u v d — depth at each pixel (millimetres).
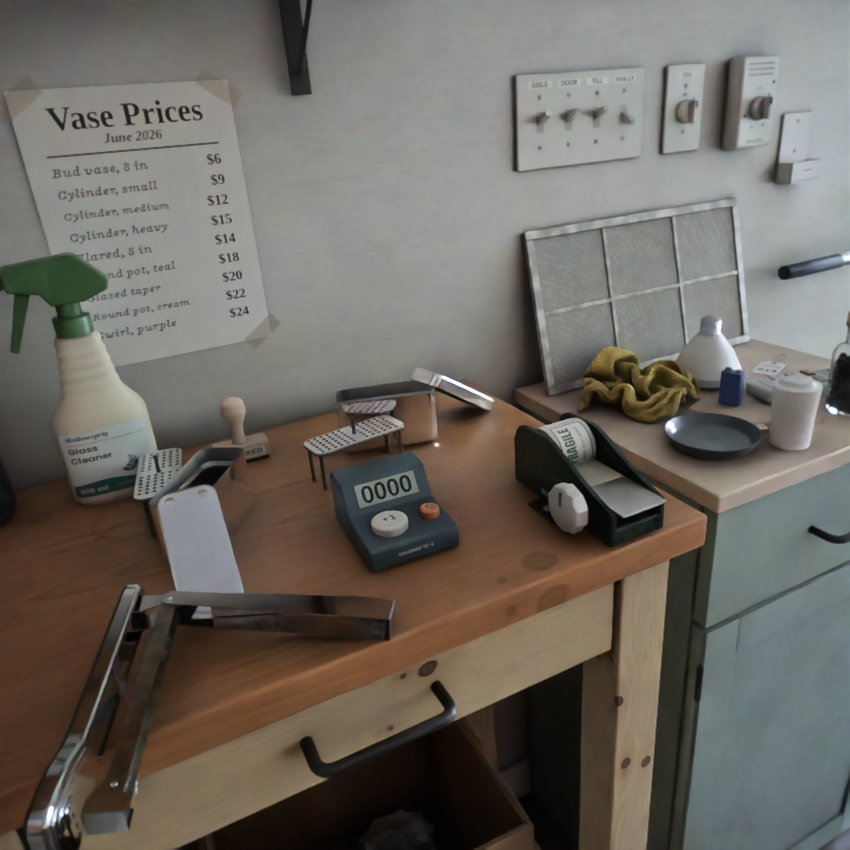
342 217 826
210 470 674
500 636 572
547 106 889
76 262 633
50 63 653
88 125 682
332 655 477
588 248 984
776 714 930
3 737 433
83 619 536
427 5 787
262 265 803
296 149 777
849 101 1132
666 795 932
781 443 783
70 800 351
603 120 932
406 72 802
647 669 673
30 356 729
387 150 823
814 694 960
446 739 966
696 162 1035
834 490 803
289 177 784
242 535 630
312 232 816
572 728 1132
